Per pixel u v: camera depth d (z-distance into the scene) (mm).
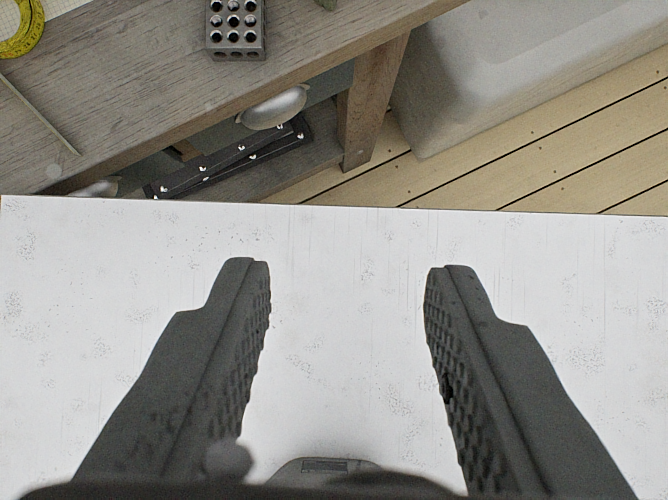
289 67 416
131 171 556
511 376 71
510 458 58
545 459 57
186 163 1041
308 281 369
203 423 62
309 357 367
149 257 373
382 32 427
